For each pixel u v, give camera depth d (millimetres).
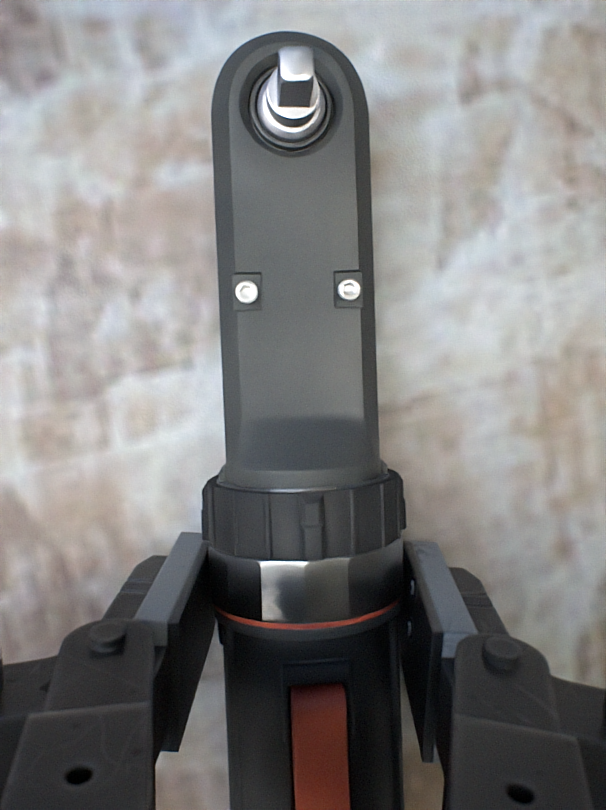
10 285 134
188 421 138
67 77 133
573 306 144
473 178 141
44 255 134
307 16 137
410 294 141
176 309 137
